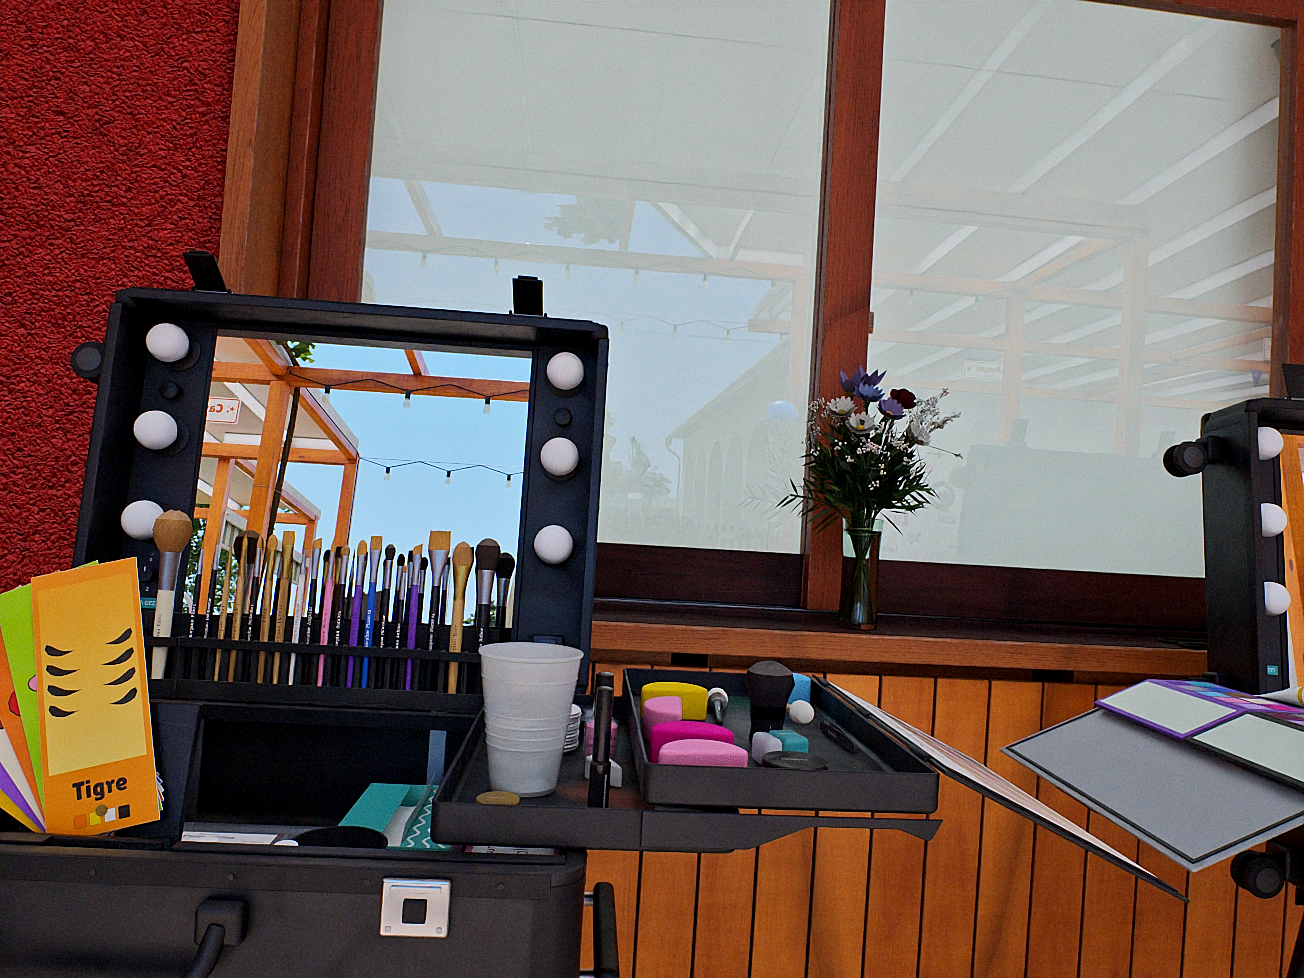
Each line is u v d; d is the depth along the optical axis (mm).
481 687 935
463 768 682
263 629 925
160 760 609
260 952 511
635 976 1337
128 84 1303
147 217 1302
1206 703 883
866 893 1381
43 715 601
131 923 505
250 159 1296
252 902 511
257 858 517
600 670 1339
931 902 1380
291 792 936
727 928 1350
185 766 609
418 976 518
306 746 938
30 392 1284
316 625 938
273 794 935
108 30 1301
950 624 1529
